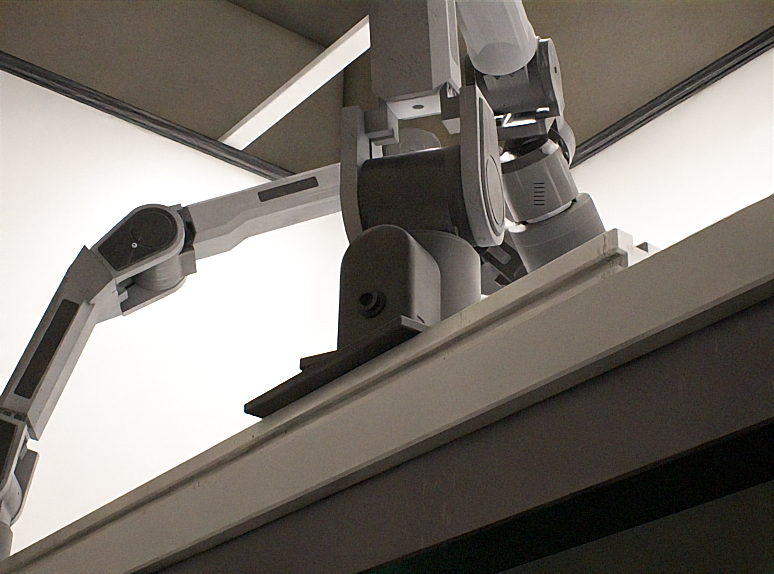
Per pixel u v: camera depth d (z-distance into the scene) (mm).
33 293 1928
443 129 2712
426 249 754
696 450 498
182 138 2182
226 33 2922
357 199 786
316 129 2978
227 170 2236
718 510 690
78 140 2075
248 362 2115
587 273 587
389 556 624
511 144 1205
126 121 2146
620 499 543
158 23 2815
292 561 686
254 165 2248
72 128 2077
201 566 758
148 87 2735
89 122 2101
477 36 1088
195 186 2182
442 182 773
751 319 495
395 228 734
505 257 1275
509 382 578
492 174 793
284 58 3000
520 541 591
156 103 2732
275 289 2203
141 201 2105
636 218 2074
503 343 590
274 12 3007
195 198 2173
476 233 777
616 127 2153
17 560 976
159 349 2024
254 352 2130
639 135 2127
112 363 1965
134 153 2132
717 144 1983
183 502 776
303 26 3046
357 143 801
